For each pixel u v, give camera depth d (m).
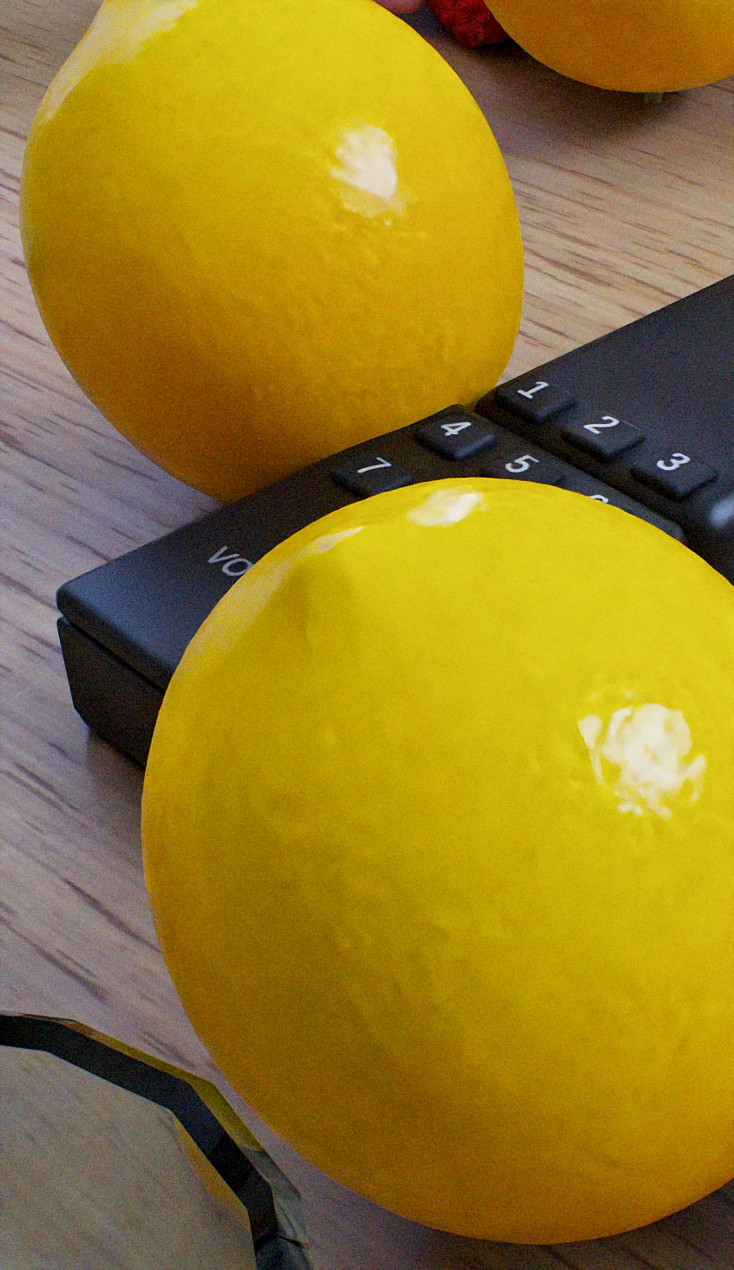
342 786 0.240
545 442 0.371
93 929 0.332
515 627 0.242
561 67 0.474
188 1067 0.311
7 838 0.348
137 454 0.419
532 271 0.450
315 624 0.245
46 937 0.332
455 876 0.237
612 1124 0.246
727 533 0.353
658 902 0.240
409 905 0.238
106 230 0.365
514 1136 0.246
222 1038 0.255
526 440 0.370
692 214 0.460
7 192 0.497
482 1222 0.258
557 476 0.359
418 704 0.240
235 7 0.369
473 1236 0.265
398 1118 0.247
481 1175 0.250
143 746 0.350
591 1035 0.241
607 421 0.368
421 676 0.240
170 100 0.363
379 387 0.369
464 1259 0.284
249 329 0.363
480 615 0.243
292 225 0.360
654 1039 0.243
